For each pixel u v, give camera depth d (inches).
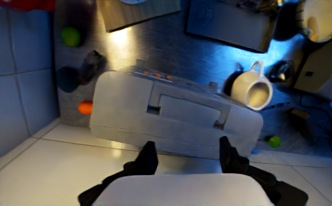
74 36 12.37
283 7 14.07
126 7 12.59
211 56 16.27
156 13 13.16
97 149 15.32
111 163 13.94
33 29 11.90
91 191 4.23
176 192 2.95
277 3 11.49
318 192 15.97
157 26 14.23
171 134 10.07
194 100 9.39
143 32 14.36
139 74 9.40
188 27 14.44
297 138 23.87
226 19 14.32
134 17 13.11
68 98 16.61
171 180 3.43
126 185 3.44
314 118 22.21
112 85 8.32
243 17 14.31
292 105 20.51
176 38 15.00
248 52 16.35
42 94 15.32
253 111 10.30
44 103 15.95
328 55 14.09
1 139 10.63
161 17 13.84
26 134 13.63
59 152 13.42
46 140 14.49
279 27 15.14
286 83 18.70
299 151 25.55
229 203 2.50
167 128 9.82
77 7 12.36
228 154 4.55
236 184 2.99
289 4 13.93
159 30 14.44
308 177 18.84
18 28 10.27
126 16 12.98
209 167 16.72
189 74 17.04
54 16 12.38
